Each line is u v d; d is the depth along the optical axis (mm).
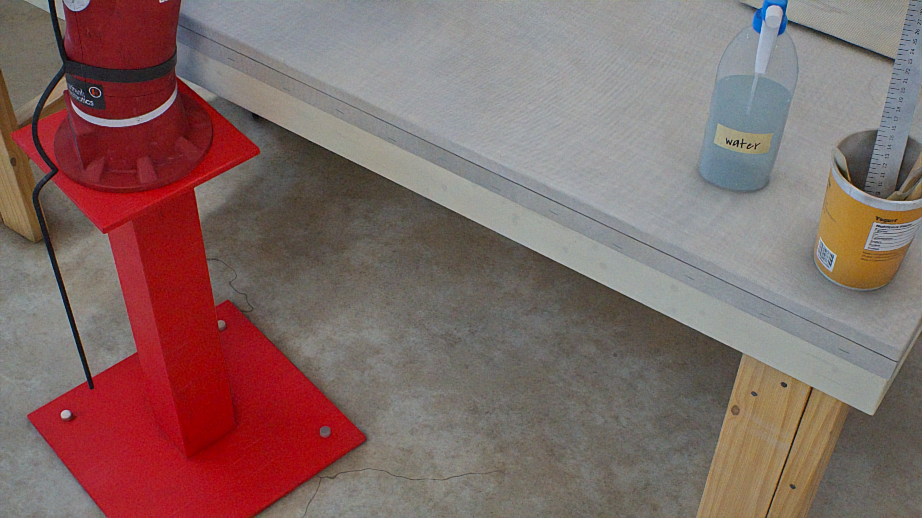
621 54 1636
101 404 2206
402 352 2320
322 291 2419
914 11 1276
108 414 2191
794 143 1523
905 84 1298
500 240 2525
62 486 2103
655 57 1634
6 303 2378
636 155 1501
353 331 2351
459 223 2555
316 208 2575
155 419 2168
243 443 2157
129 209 1623
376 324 2365
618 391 2270
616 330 2369
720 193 1459
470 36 1655
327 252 2490
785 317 1371
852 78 1613
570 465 2157
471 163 1517
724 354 2335
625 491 2124
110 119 1602
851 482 2148
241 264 2462
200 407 2074
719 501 1710
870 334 1317
